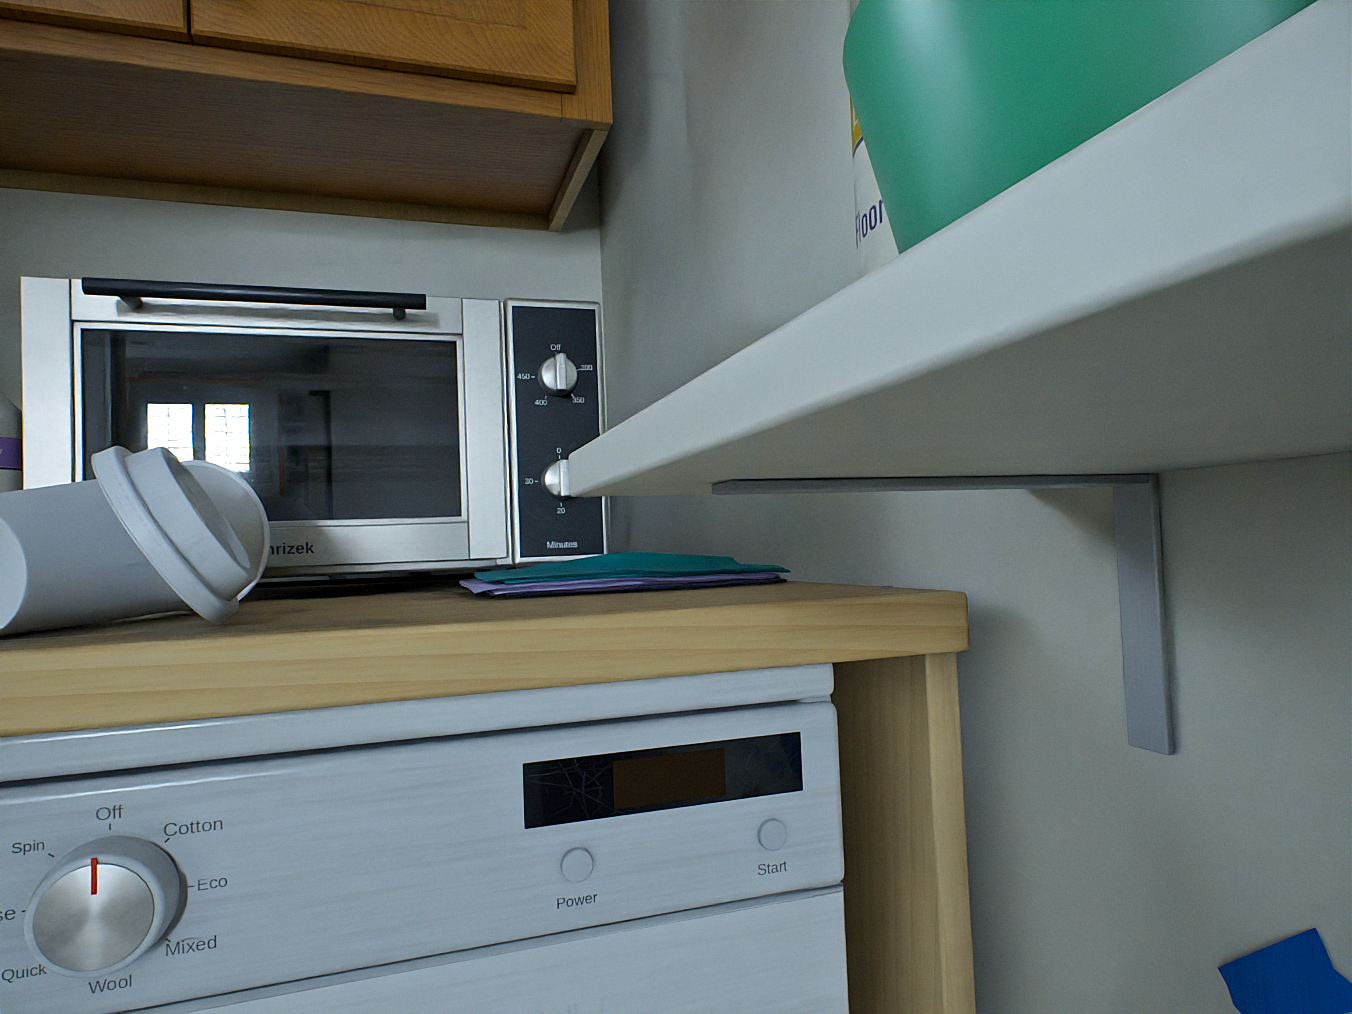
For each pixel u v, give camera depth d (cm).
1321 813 29.1
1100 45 11.5
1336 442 24.3
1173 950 34.9
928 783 44.0
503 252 122.2
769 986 46.0
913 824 45.3
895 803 47.0
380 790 40.2
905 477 31.2
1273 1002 30.7
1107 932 38.1
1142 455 26.1
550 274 124.2
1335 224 6.6
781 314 68.3
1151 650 34.9
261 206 112.2
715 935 45.2
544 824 42.4
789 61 65.9
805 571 65.4
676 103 91.7
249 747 38.8
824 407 14.4
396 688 34.8
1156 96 11.3
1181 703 34.2
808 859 46.7
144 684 32.1
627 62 109.9
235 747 38.6
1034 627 41.9
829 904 47.3
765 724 46.3
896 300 12.1
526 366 71.3
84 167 104.0
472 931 41.1
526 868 42.1
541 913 42.2
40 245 104.9
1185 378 12.8
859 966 51.2
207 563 37.5
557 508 71.4
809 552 64.6
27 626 37.5
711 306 83.2
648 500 105.8
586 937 43.2
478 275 121.0
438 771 41.0
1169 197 7.8
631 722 44.5
